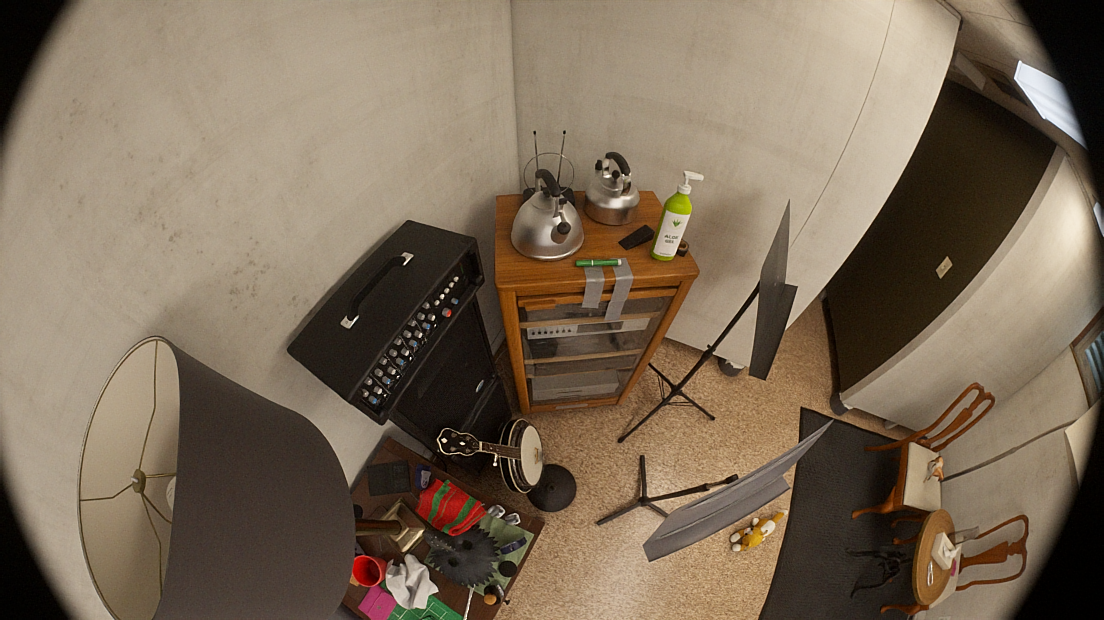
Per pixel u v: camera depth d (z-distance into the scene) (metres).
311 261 0.591
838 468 1.261
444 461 1.475
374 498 0.860
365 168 0.638
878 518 0.963
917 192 0.935
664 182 1.109
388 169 0.706
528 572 1.135
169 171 0.229
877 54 0.355
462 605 0.660
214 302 0.385
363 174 0.640
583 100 0.994
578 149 1.164
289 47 0.321
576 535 1.248
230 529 0.141
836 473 1.245
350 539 0.300
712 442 1.499
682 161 1.010
